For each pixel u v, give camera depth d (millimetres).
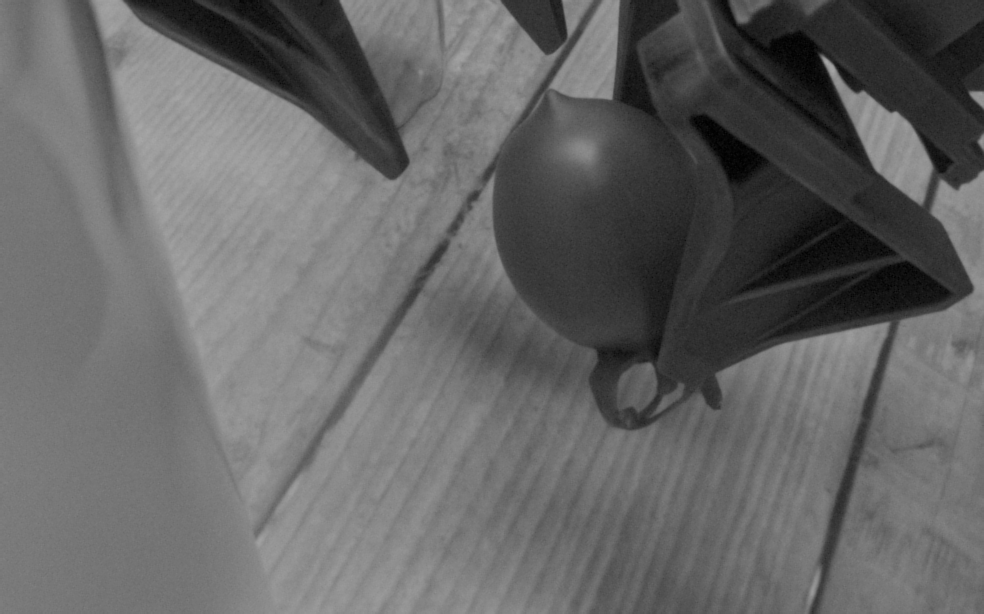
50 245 113
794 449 444
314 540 410
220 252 480
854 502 433
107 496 130
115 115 147
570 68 556
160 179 500
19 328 106
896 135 545
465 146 523
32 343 109
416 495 422
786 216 283
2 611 107
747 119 233
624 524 421
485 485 427
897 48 261
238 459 426
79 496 122
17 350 106
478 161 518
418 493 423
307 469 426
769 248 290
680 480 433
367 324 464
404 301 472
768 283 294
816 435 448
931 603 412
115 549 134
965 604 412
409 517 417
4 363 103
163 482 153
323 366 451
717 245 270
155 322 155
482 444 436
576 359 461
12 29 105
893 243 269
